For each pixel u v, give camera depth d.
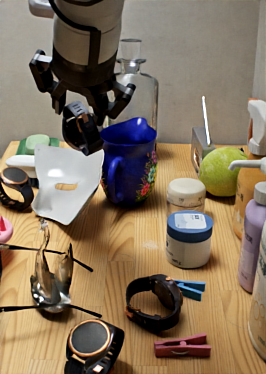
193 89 1.172
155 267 0.776
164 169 1.079
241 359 0.610
